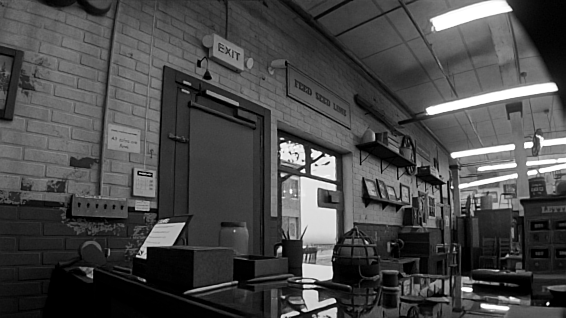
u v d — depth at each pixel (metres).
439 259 4.754
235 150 2.313
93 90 1.591
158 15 1.887
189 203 1.993
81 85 1.544
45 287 1.390
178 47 1.999
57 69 1.457
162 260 0.652
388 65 3.788
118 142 1.686
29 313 1.329
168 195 1.881
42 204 1.403
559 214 1.564
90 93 1.582
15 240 1.309
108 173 1.643
